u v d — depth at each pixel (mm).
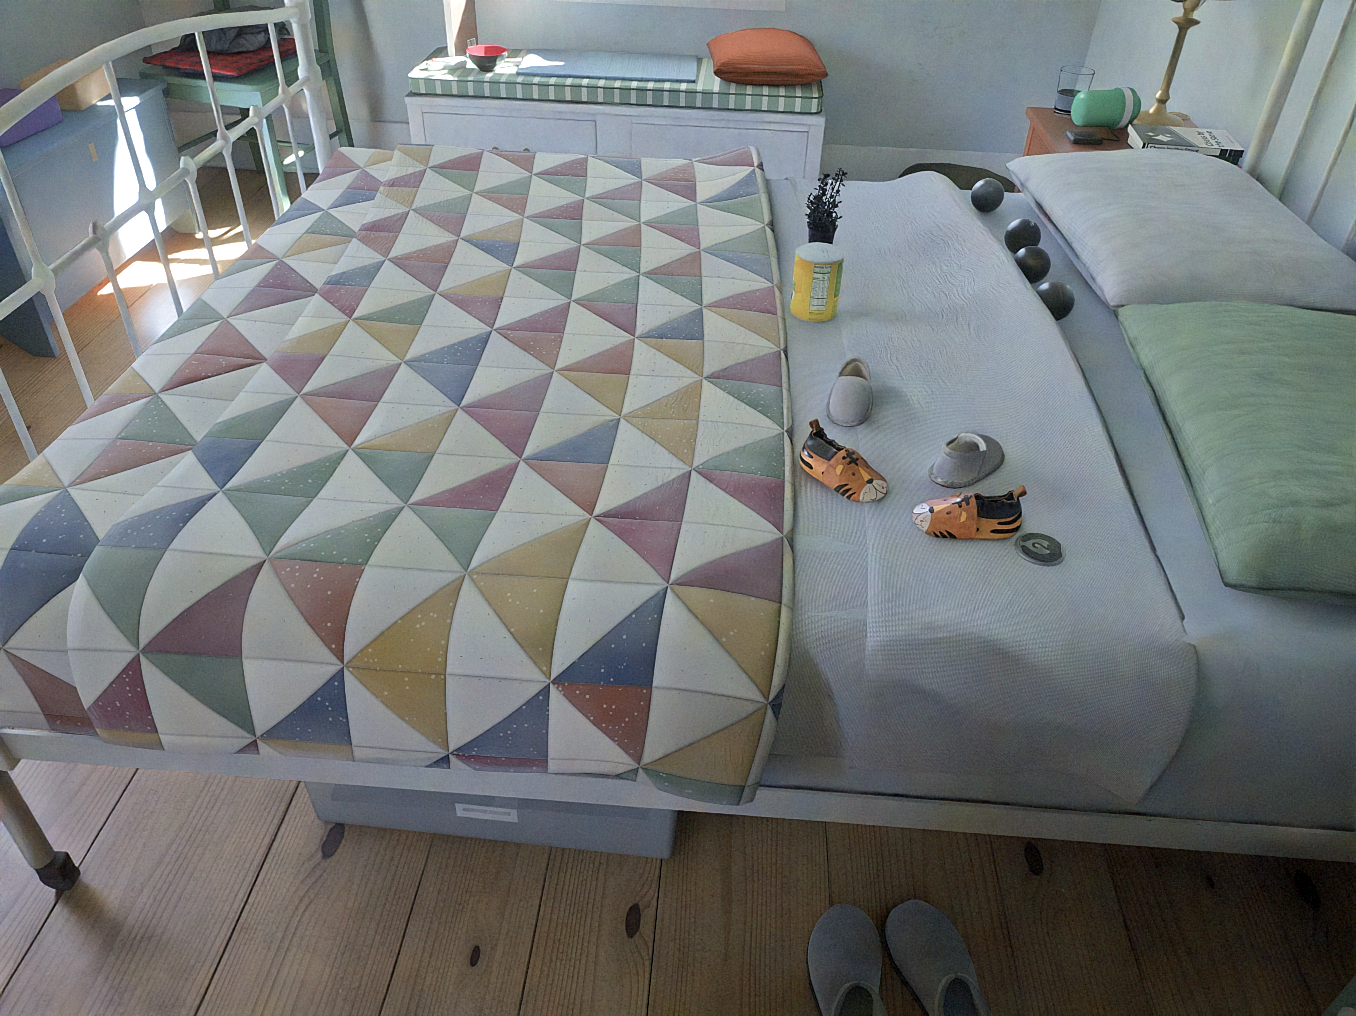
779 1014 1323
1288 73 1953
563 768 1117
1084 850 1531
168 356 1450
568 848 1509
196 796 1563
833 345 1554
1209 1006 1347
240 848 1494
